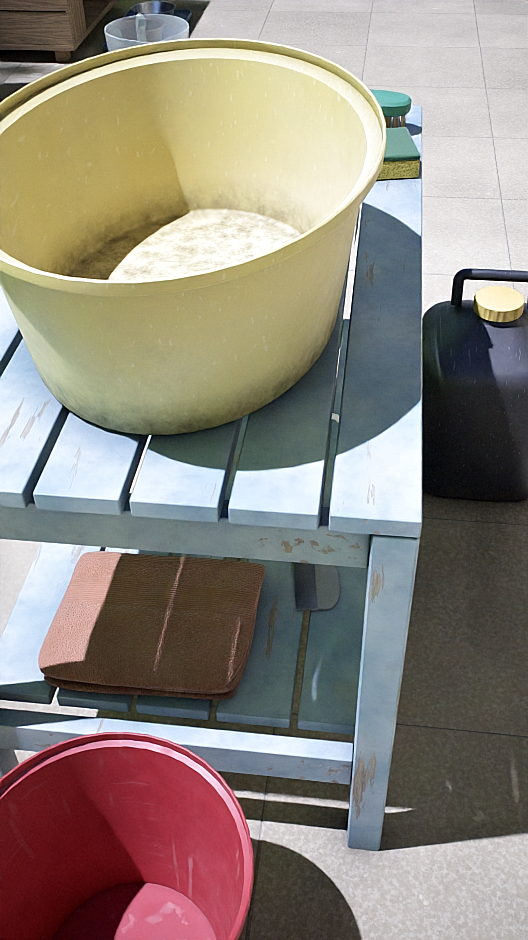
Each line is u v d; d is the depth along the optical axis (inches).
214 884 39.57
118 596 44.35
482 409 56.41
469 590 55.84
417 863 43.47
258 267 27.22
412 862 43.51
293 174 42.43
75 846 40.38
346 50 129.86
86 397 31.86
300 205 42.65
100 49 132.45
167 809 39.46
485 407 56.28
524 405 55.87
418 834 44.52
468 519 60.36
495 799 45.77
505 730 48.66
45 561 47.71
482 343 55.80
